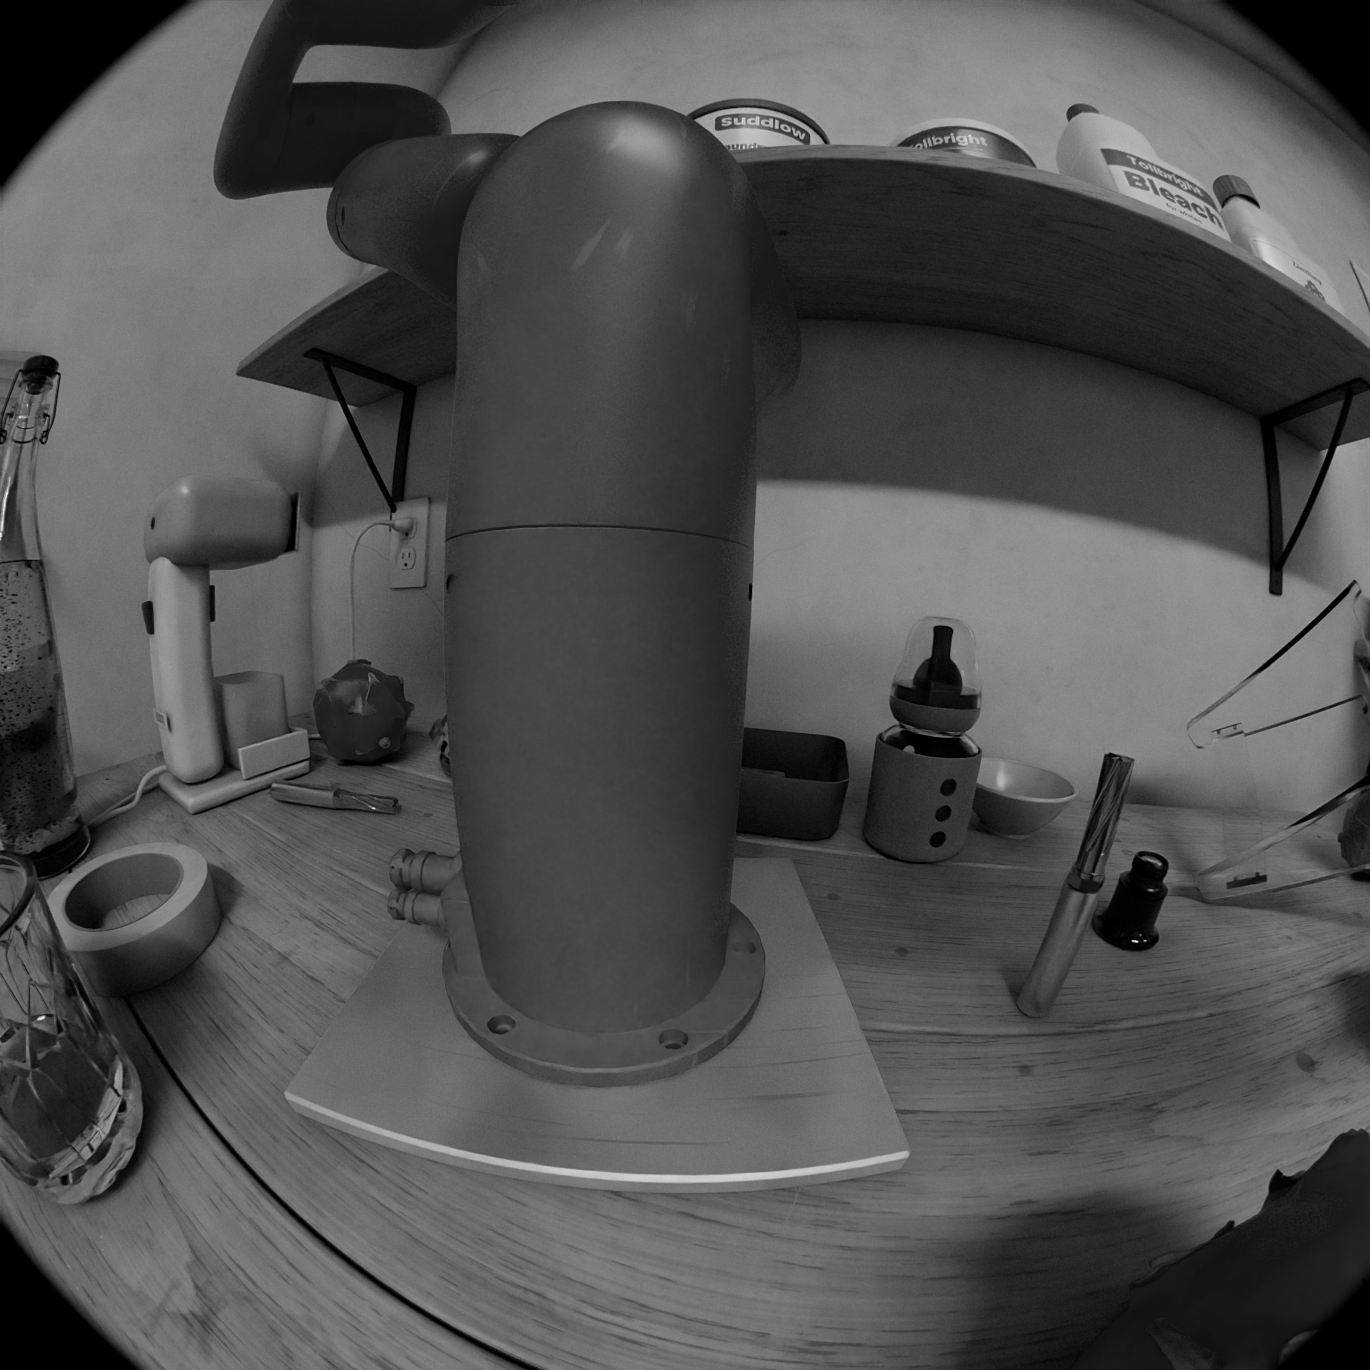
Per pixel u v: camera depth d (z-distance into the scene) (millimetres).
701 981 151
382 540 567
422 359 441
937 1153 102
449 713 132
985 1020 158
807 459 425
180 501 202
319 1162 74
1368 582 235
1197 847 275
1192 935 178
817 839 322
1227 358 213
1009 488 381
